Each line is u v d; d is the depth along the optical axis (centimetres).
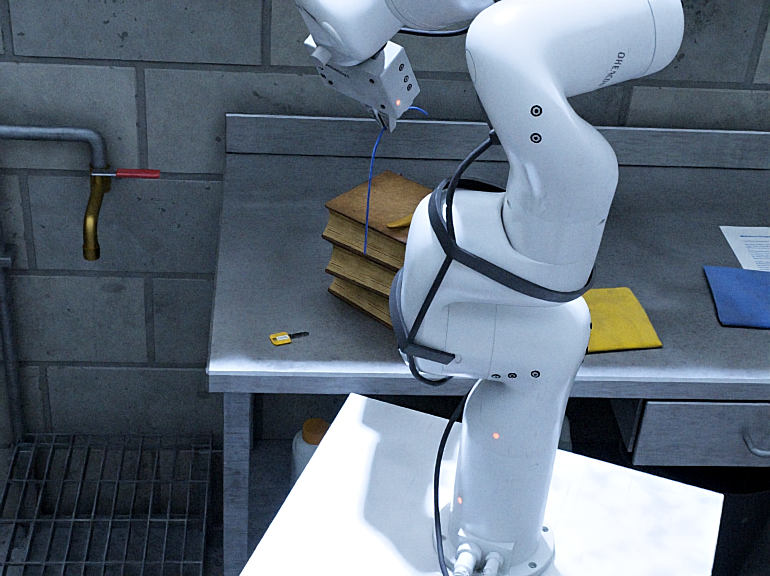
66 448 239.8
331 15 120.8
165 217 212.6
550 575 124.1
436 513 123.4
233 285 169.3
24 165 205.2
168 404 235.0
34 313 221.7
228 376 153.3
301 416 239.0
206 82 199.2
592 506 133.0
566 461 138.9
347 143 202.1
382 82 135.2
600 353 161.9
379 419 142.7
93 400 233.3
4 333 218.3
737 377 159.6
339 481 133.5
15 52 194.2
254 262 174.6
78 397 232.7
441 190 101.1
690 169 208.3
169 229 214.0
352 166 200.9
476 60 89.6
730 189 203.2
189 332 226.3
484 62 88.8
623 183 202.4
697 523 132.0
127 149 204.8
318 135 200.9
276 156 201.9
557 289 101.7
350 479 133.9
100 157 200.5
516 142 90.4
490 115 91.2
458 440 140.6
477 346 108.6
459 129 202.0
